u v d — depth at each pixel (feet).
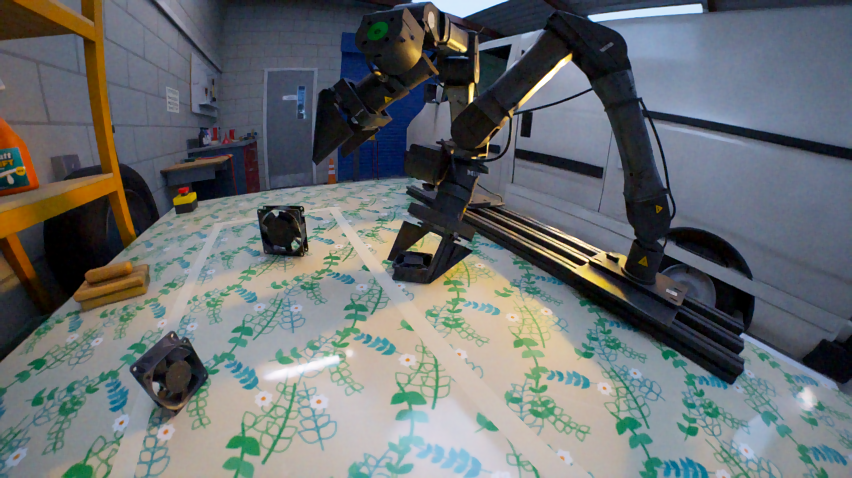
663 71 3.163
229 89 9.814
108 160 1.248
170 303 0.908
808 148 1.517
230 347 0.786
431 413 0.689
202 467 0.379
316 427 0.590
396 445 0.578
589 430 0.597
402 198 2.901
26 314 0.900
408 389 0.769
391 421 0.651
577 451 0.539
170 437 0.410
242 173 7.186
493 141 7.184
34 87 0.943
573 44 0.922
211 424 0.495
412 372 0.838
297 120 12.531
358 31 0.791
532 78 1.093
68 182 0.953
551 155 5.657
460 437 0.614
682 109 3.034
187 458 0.382
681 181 3.318
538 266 1.599
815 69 1.261
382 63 0.864
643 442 0.516
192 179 4.916
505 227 2.120
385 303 1.193
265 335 0.890
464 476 0.501
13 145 0.566
